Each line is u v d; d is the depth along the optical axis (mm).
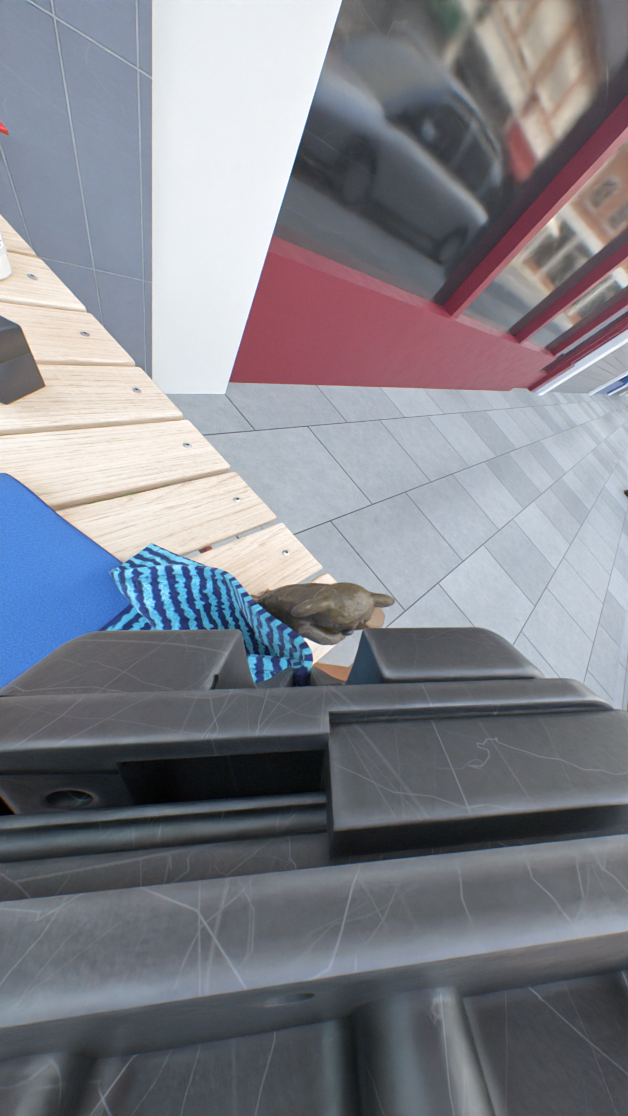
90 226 574
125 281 686
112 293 697
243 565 235
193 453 255
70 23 388
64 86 427
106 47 414
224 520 243
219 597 181
